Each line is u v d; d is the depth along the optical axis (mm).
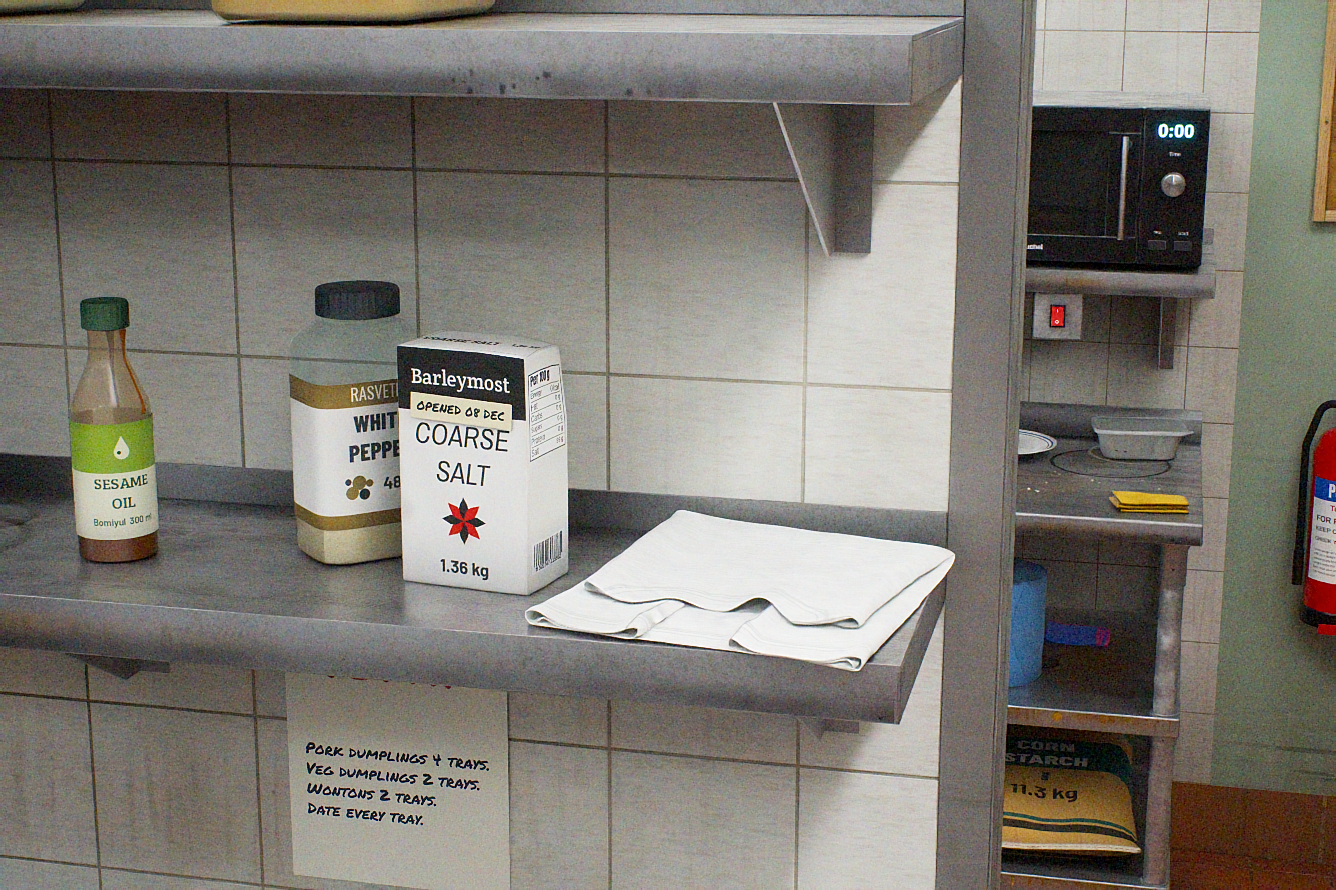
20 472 1746
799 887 1673
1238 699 4302
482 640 1391
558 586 1489
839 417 1578
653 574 1481
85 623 1460
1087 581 4321
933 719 1615
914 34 1217
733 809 1671
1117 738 4172
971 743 1609
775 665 1346
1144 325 4177
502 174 1598
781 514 1598
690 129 1556
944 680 1602
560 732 1692
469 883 1736
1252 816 4350
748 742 1655
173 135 1655
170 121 1653
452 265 1624
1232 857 4369
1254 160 4057
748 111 1543
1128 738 4375
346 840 1754
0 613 1475
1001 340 1534
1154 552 4274
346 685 1722
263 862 1785
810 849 1663
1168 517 3626
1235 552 4236
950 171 1518
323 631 1418
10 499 1718
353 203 1632
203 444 1709
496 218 1607
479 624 1406
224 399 1696
